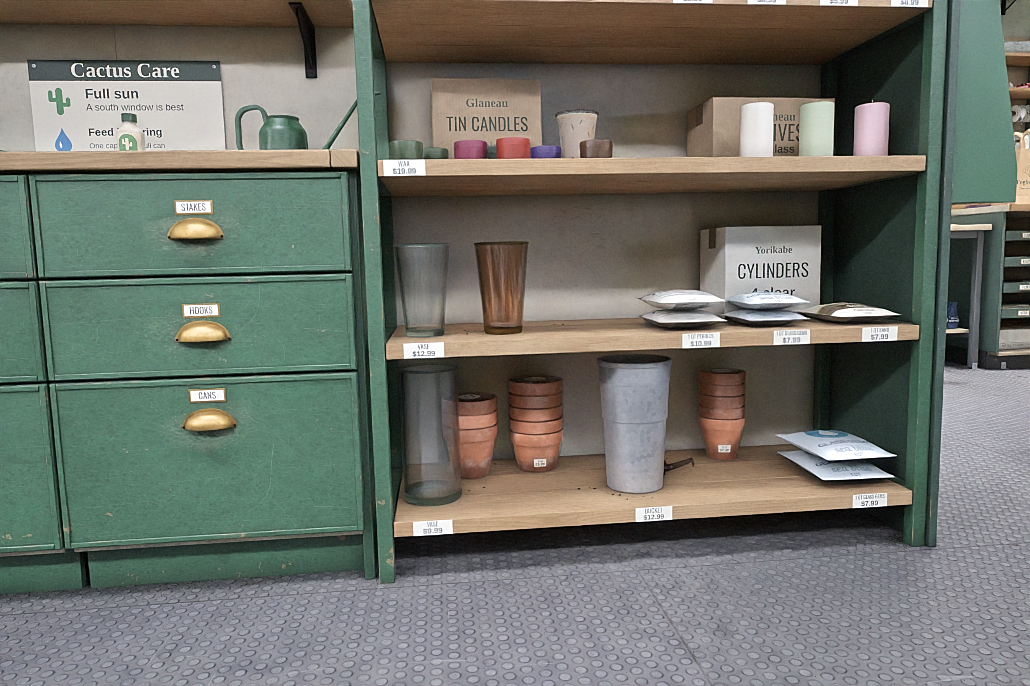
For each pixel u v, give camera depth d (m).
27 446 1.347
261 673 1.137
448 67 1.764
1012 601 1.313
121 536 1.384
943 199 1.478
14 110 1.668
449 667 1.142
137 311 1.342
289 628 1.277
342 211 1.362
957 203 1.632
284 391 1.388
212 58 1.703
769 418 1.958
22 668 1.168
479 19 1.449
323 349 1.387
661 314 1.540
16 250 1.307
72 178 1.301
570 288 1.858
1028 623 1.235
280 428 1.395
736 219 1.886
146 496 1.381
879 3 1.427
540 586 1.419
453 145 1.601
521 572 1.485
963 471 2.097
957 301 4.099
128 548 1.408
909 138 1.577
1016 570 1.440
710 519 1.760
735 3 1.396
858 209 1.777
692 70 1.831
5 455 1.345
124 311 1.340
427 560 1.556
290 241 1.358
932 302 1.508
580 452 1.910
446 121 1.593
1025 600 1.316
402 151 1.433
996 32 1.468
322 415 1.401
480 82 1.594
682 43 1.643
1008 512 1.760
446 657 1.171
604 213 1.846
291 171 1.385
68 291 1.325
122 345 1.346
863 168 1.461
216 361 1.368
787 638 1.205
